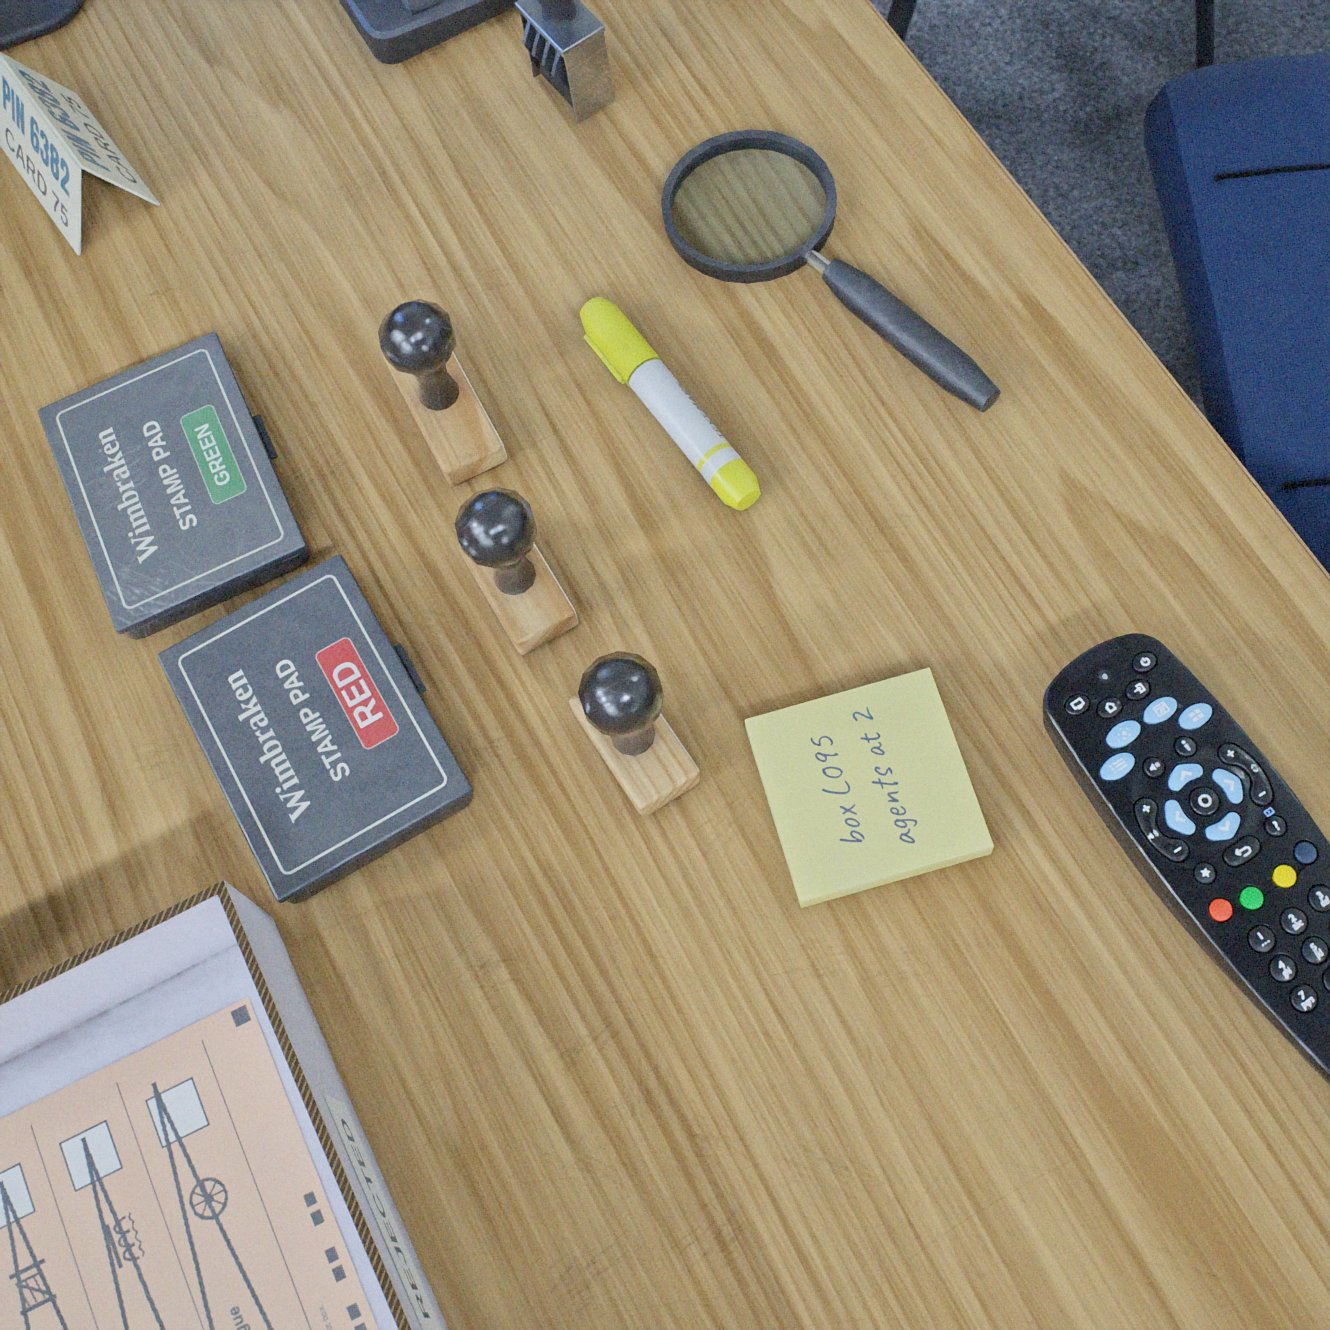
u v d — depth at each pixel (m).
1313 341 1.024
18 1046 0.622
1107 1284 0.570
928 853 0.623
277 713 0.661
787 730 0.646
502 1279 0.588
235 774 0.652
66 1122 0.619
